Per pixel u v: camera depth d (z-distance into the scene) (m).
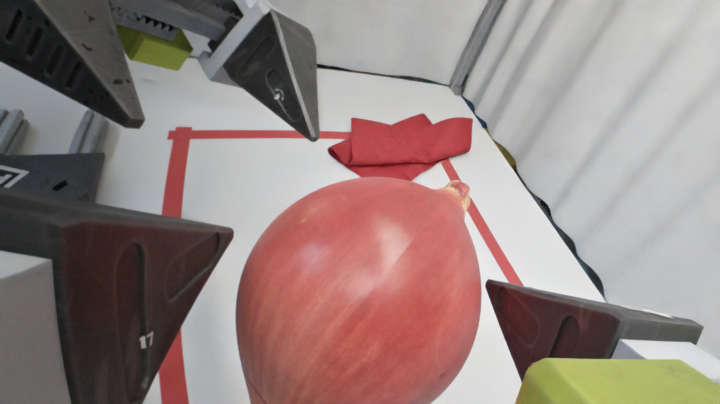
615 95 0.489
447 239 0.084
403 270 0.070
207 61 0.095
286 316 0.057
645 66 0.451
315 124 0.112
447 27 0.604
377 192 0.077
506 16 0.599
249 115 0.354
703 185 0.424
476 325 0.096
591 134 0.532
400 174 0.456
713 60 0.387
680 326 0.069
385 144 0.448
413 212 0.079
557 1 0.513
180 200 0.244
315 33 0.458
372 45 0.536
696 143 0.423
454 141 0.532
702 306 0.458
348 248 0.064
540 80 0.578
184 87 0.307
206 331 0.208
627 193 0.497
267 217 0.301
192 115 0.297
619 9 0.444
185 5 0.082
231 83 0.108
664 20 0.411
